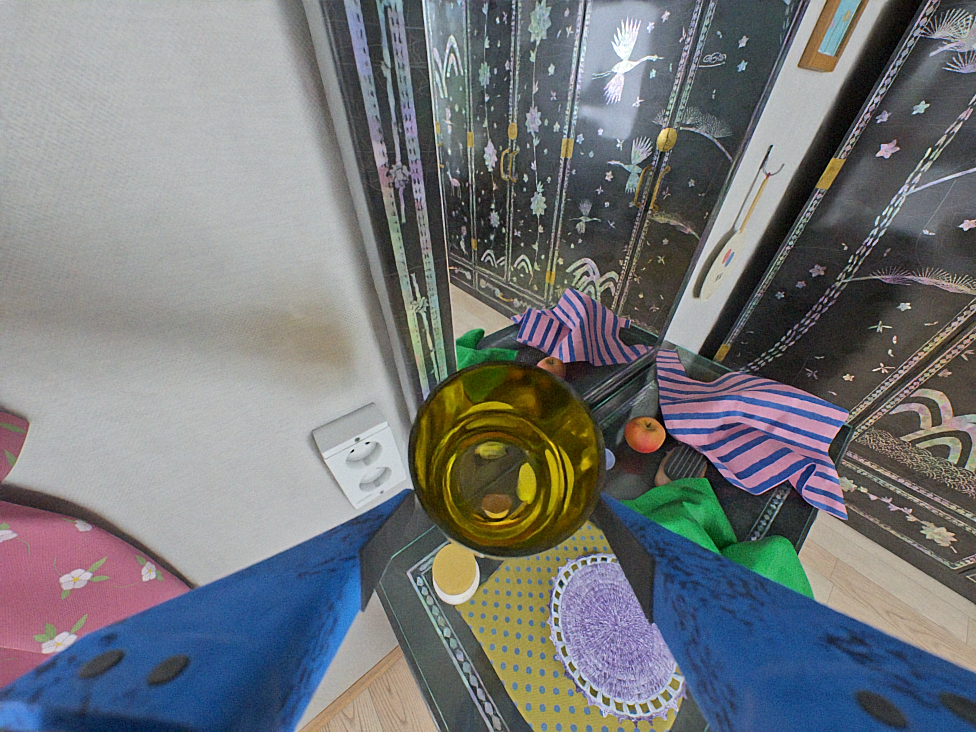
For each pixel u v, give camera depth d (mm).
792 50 533
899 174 743
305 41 183
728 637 54
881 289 841
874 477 1015
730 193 683
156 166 172
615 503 115
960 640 904
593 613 398
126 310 195
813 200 873
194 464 270
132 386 216
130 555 245
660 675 354
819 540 1129
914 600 983
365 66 167
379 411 347
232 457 289
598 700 341
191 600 61
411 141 200
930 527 954
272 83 183
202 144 179
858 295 880
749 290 1341
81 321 185
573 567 448
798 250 940
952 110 655
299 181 215
